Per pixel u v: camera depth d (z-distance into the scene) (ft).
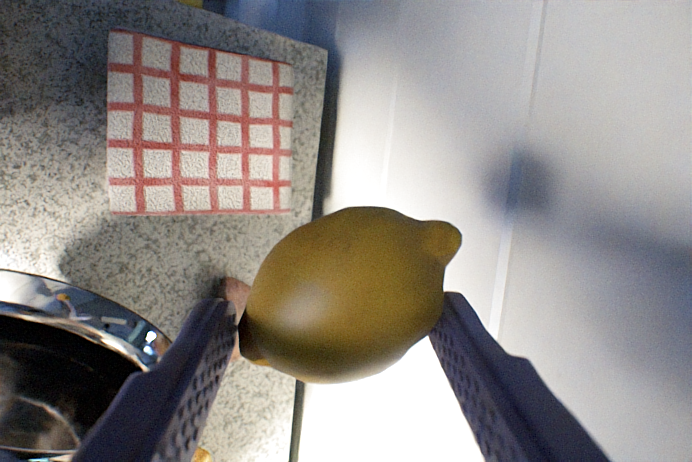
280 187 1.186
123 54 0.921
